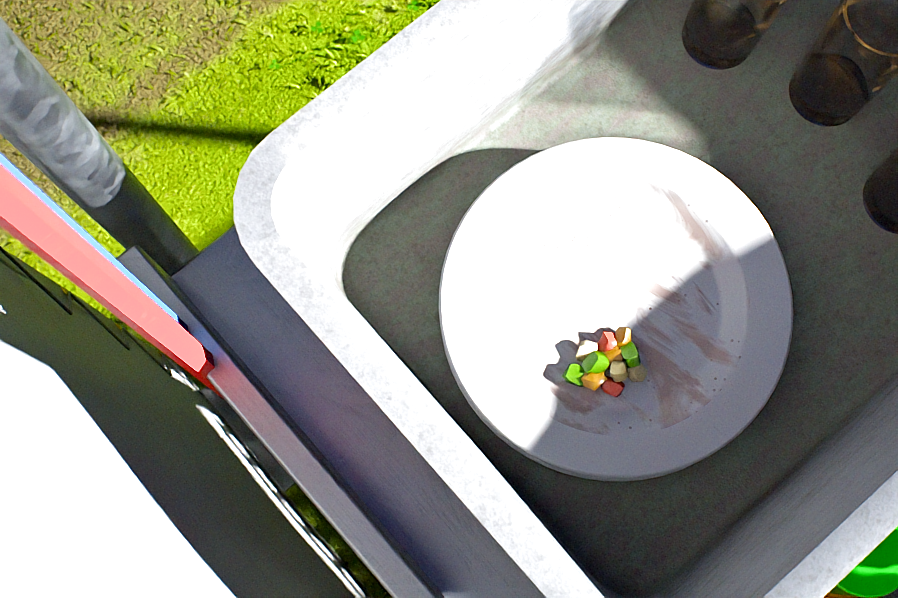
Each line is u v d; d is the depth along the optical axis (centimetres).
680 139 91.2
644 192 86.0
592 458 80.8
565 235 85.8
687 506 84.5
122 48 189.4
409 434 68.4
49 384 77.3
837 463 77.8
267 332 87.5
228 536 97.0
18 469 56.6
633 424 82.0
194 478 104.9
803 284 88.6
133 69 188.6
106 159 73.5
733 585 71.9
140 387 116.7
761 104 92.0
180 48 189.6
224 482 120.1
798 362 87.1
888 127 91.6
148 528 72.3
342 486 75.2
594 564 83.5
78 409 79.7
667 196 85.8
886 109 92.0
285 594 98.7
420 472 85.2
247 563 94.6
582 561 83.1
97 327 122.7
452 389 86.3
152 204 84.5
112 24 190.4
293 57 189.4
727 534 82.4
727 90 92.2
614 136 91.2
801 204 90.1
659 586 82.8
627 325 84.4
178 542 76.9
